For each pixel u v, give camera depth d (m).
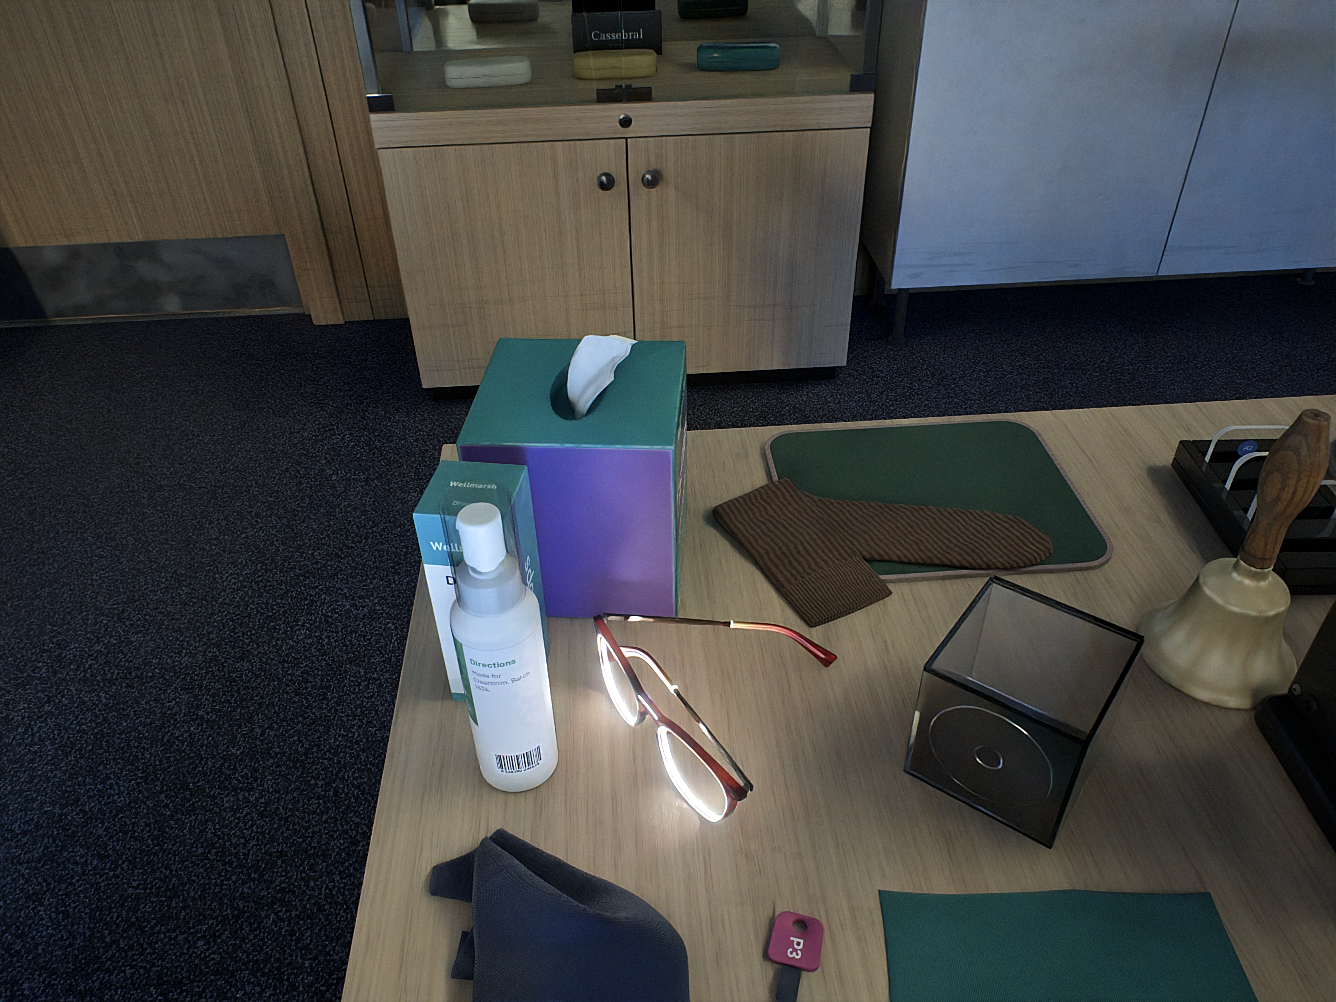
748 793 0.502
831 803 0.496
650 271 1.999
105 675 1.572
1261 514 0.506
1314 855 0.469
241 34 2.086
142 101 2.233
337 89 2.177
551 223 1.925
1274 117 2.053
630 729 0.536
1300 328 2.382
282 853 1.315
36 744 1.466
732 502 0.674
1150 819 0.486
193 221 2.403
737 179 1.899
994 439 0.738
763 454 0.735
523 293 2.008
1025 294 2.550
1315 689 0.497
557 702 0.551
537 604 0.456
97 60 2.177
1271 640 0.533
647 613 0.596
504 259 1.962
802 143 1.867
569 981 0.408
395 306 2.491
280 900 1.262
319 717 1.496
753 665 0.570
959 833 0.482
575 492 0.545
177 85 2.219
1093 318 2.441
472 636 0.440
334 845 1.323
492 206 1.897
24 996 1.172
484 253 1.951
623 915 0.422
